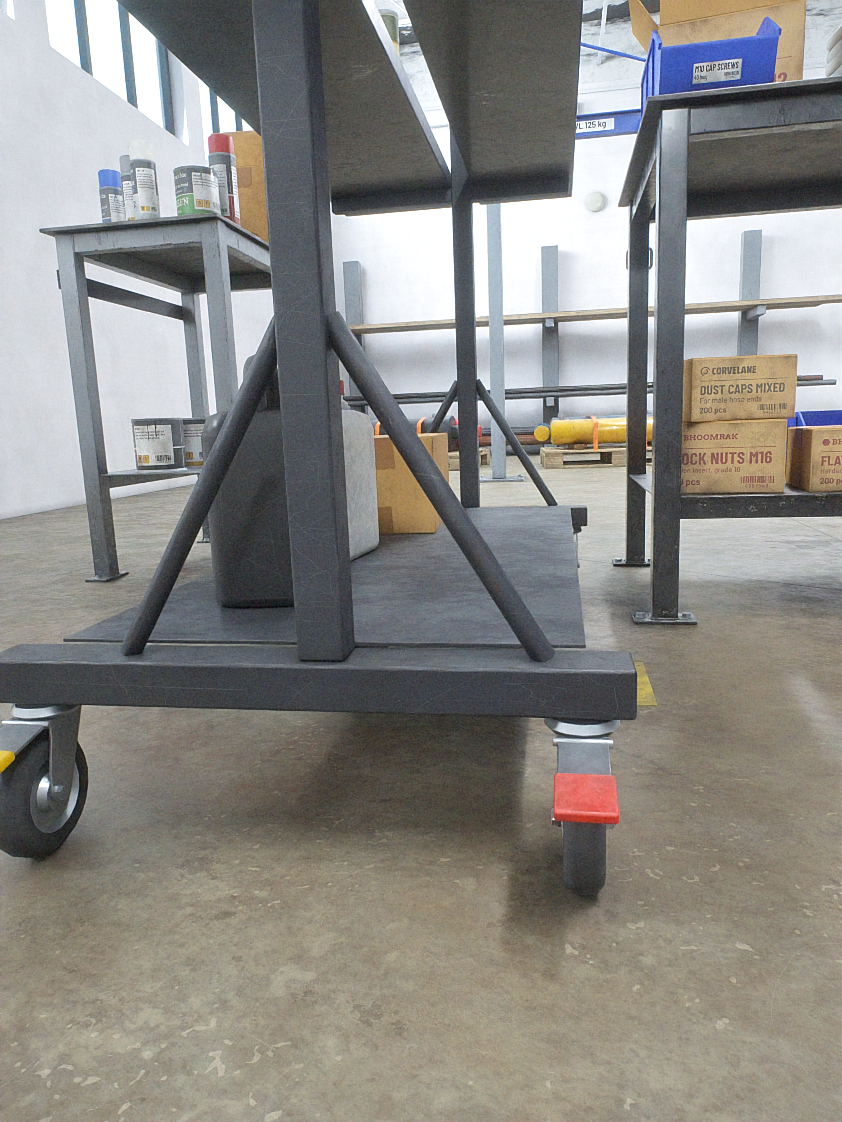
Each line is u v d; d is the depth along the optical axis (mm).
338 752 988
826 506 1449
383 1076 495
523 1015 541
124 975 597
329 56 1100
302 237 632
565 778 608
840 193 1881
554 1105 469
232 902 684
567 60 1141
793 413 1485
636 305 2002
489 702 671
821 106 1327
